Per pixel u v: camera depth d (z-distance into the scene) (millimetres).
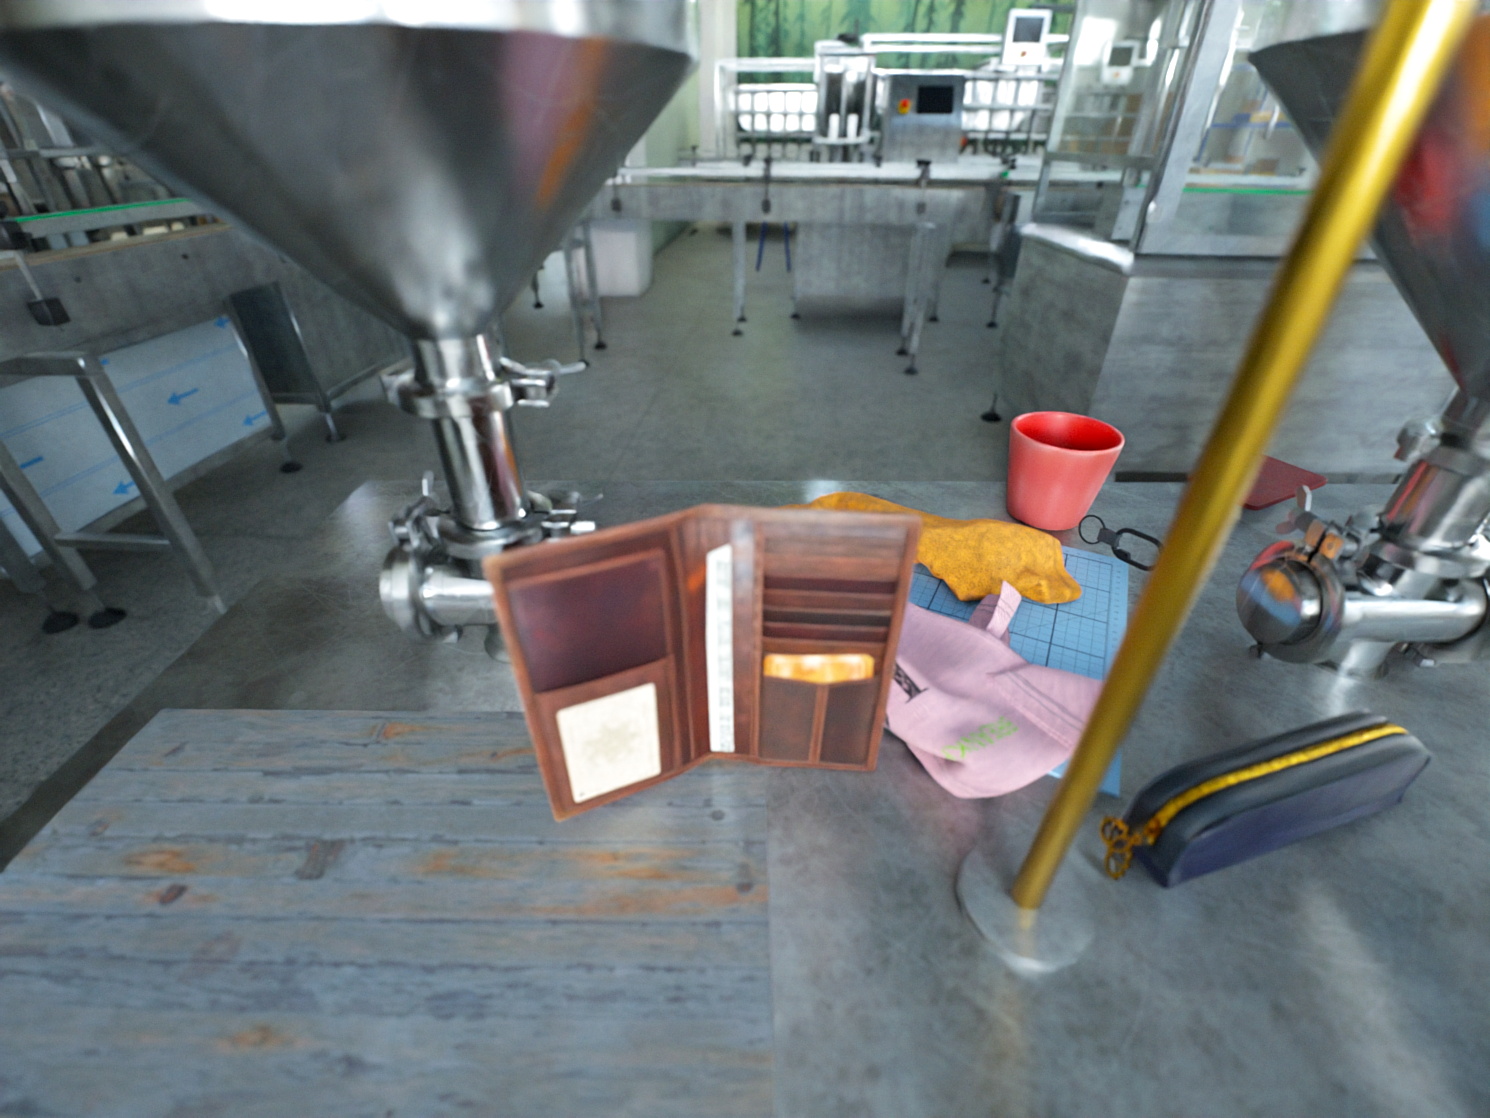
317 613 549
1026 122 7858
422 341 366
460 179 264
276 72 204
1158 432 2064
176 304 1580
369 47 203
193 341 1994
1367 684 480
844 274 4303
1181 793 337
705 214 3194
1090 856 365
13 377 1512
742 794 399
